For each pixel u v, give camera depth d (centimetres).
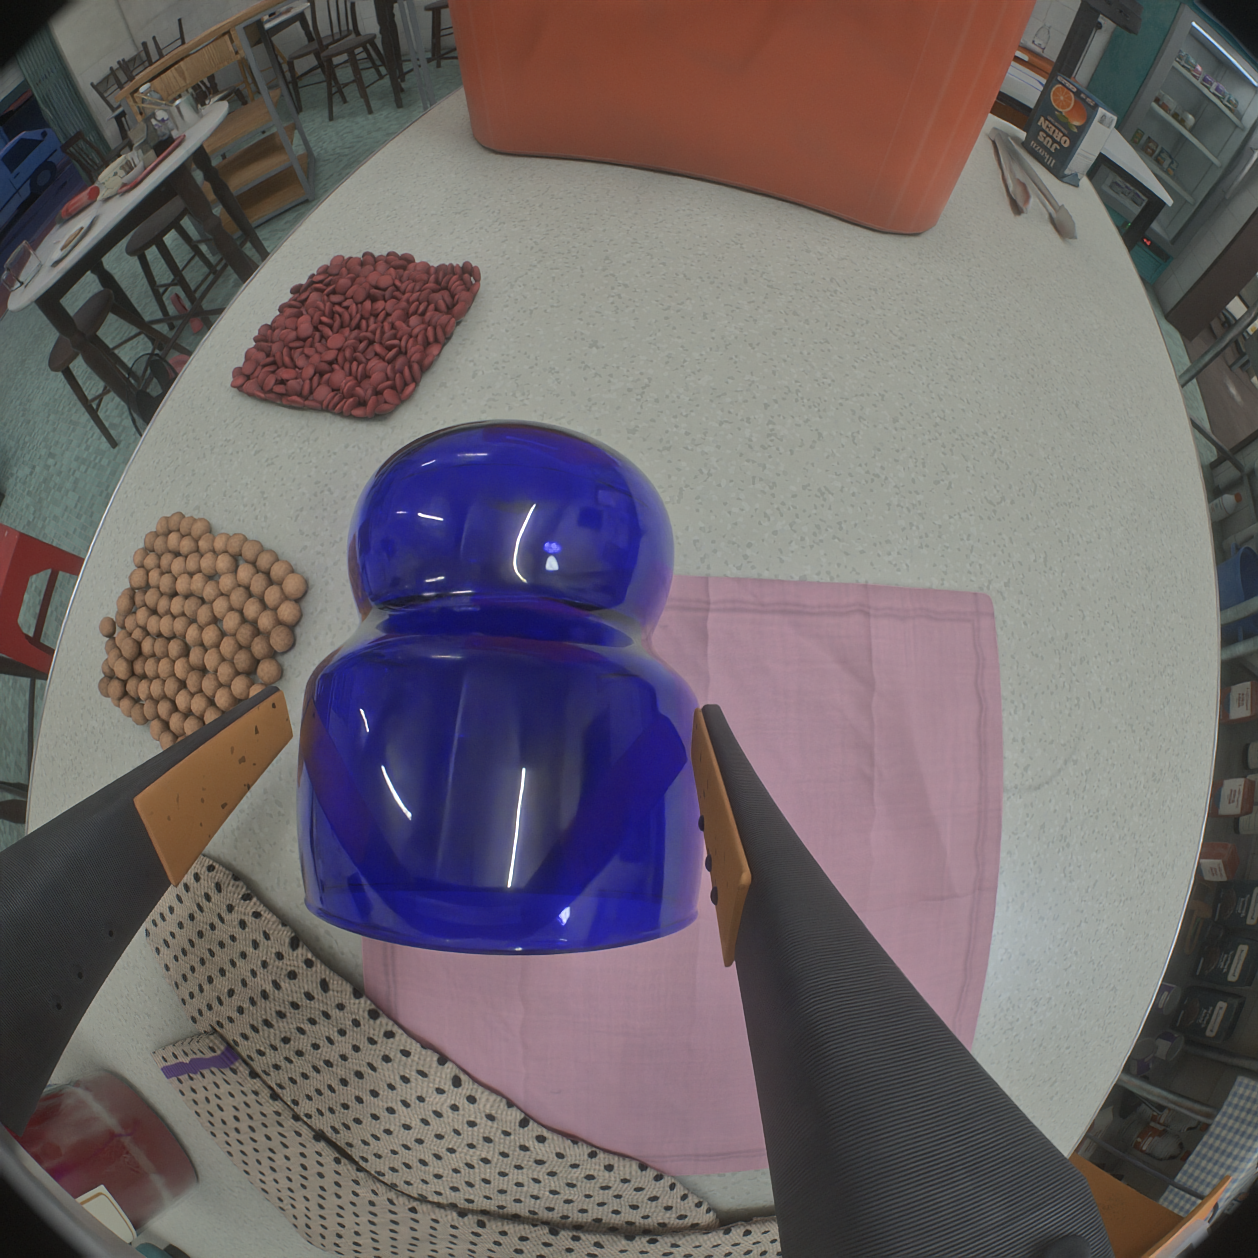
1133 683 16.9
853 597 17.4
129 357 132.8
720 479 18.5
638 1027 14.1
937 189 18.9
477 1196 11.4
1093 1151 55.5
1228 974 53.8
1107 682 16.9
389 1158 11.6
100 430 112.6
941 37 10.1
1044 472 19.1
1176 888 14.6
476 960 14.6
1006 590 17.8
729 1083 13.5
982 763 16.1
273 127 178.7
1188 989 65.3
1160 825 15.4
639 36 14.8
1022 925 14.8
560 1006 14.3
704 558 17.8
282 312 20.1
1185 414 21.0
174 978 12.9
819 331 20.3
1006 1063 13.2
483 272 21.0
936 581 17.8
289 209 148.9
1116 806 15.7
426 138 24.9
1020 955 14.5
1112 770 16.1
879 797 15.8
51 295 58.0
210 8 101.8
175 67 57.1
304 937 14.6
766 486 18.5
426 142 24.7
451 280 19.7
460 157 23.9
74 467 121.5
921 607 17.4
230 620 16.1
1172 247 121.1
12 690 101.8
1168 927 14.1
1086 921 14.6
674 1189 11.9
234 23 55.8
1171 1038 58.8
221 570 16.7
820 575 17.8
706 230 21.8
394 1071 12.8
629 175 23.1
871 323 20.6
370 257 20.0
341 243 22.0
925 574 17.8
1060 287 22.7
